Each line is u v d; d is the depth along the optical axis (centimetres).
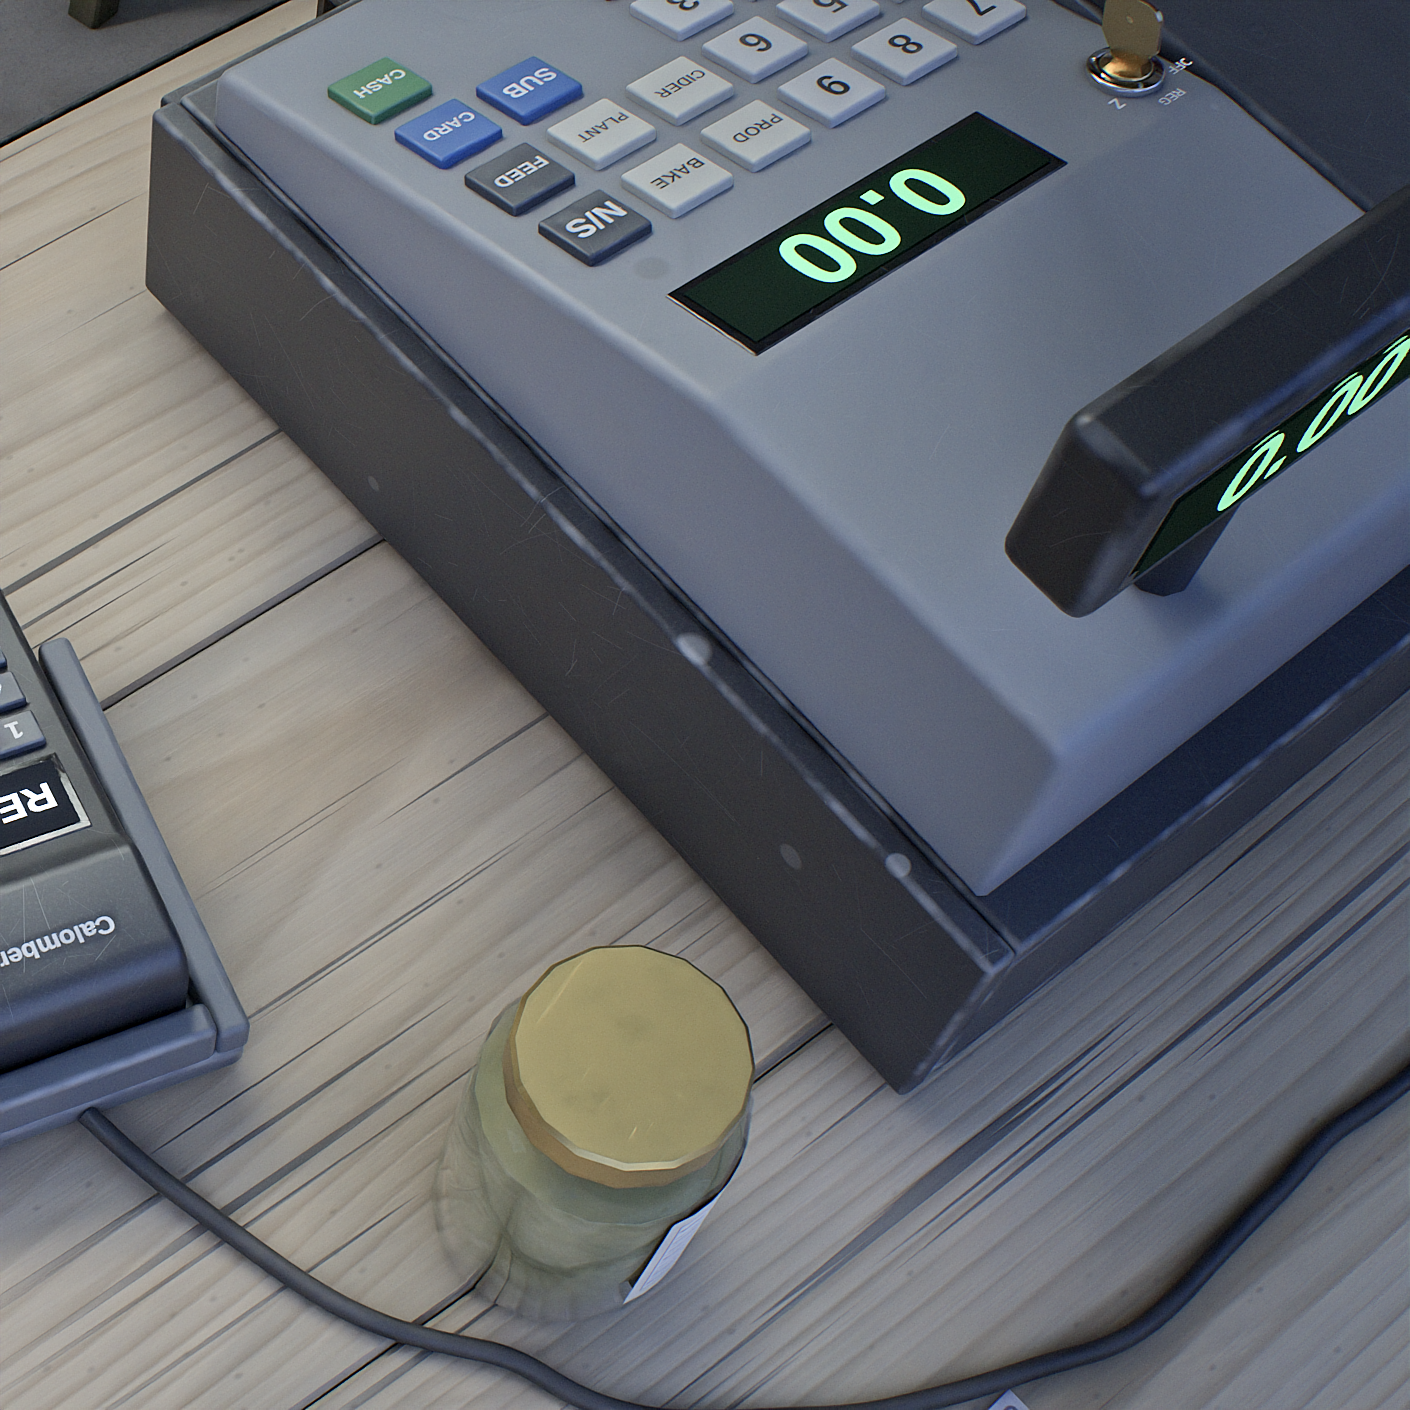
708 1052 70.2
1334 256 61.6
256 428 96.0
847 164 79.1
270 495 94.5
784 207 78.1
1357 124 78.5
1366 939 85.2
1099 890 74.8
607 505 80.6
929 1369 78.3
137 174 102.2
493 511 84.5
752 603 76.5
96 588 92.6
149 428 96.1
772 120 80.3
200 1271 80.3
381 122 83.7
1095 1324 78.8
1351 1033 83.5
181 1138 82.5
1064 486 60.5
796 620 74.9
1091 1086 82.8
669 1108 69.4
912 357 73.8
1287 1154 81.5
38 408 96.6
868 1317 79.1
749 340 74.3
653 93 82.1
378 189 82.1
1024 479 71.6
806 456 72.0
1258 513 71.0
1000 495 71.4
